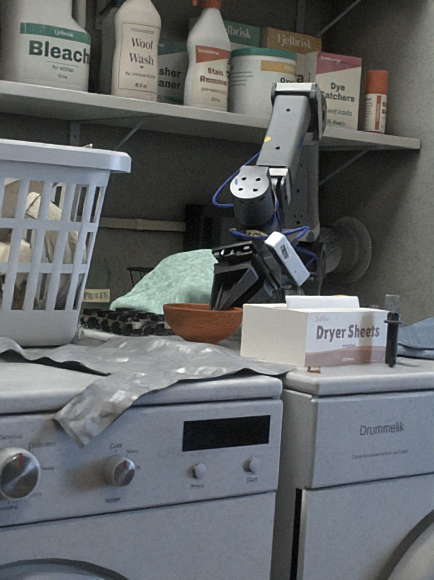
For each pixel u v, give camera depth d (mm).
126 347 1450
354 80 2285
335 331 1481
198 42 2055
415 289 2362
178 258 1891
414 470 1459
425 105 2343
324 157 2579
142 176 2291
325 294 2574
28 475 1093
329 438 1358
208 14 2071
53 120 2153
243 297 1699
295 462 1365
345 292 2524
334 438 1363
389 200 2421
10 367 1274
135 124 2170
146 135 2288
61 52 1887
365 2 2480
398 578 1432
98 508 1172
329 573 1385
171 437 1223
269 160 1837
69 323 1500
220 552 1286
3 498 1086
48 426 1126
